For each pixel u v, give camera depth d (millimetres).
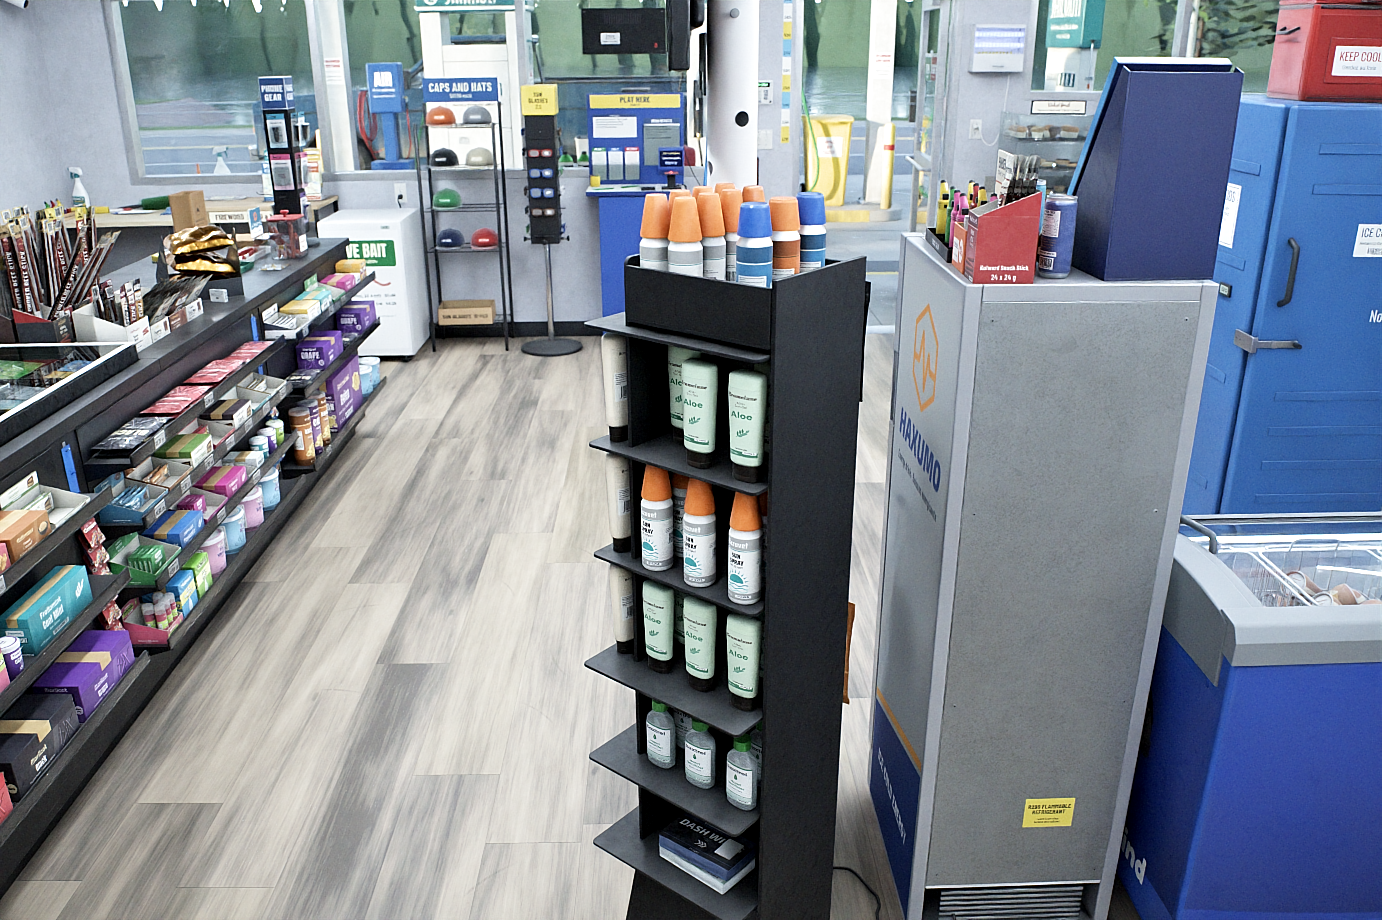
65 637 2379
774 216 1604
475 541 4158
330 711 3100
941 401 1939
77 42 6318
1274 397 3467
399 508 4456
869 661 3338
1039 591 1980
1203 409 3722
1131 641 2023
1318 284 3336
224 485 3316
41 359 3073
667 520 1804
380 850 2560
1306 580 2376
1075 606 1993
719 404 1816
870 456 4978
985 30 6409
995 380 1832
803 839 1990
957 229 1881
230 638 3482
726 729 1756
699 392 1659
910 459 2195
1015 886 2354
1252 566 2456
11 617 2289
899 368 2287
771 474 1623
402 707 3119
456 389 5975
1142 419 1863
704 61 1790
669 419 1861
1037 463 1888
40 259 3341
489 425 5411
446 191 6498
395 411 5627
